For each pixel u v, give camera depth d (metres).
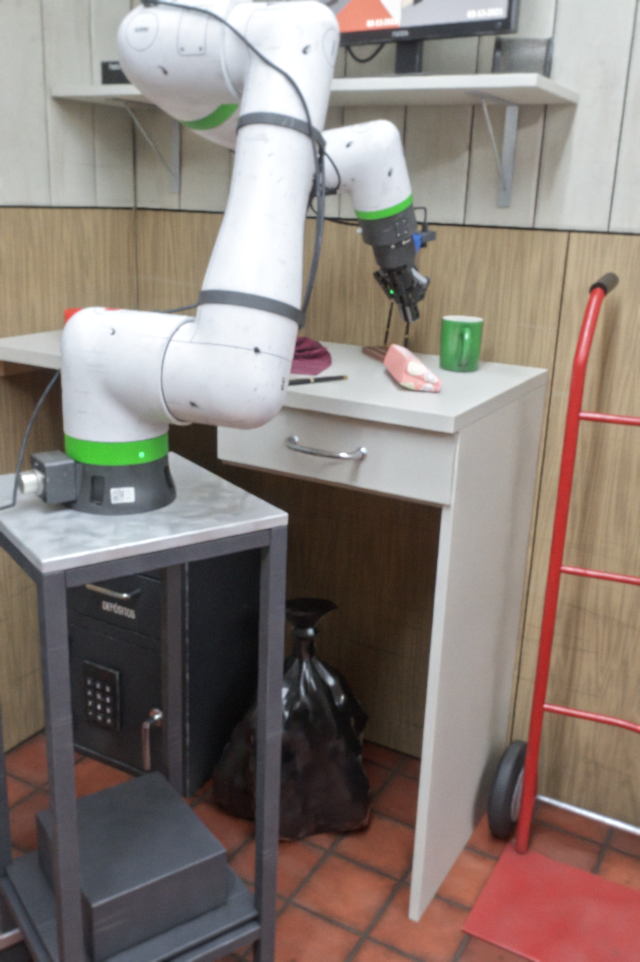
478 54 1.713
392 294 1.707
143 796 1.489
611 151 1.634
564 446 1.593
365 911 1.697
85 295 2.086
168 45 1.122
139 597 1.908
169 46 1.121
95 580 1.069
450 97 1.623
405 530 2.030
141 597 1.905
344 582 2.144
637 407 1.720
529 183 1.717
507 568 1.783
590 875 1.798
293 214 1.088
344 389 1.520
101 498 1.184
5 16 1.764
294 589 2.222
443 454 1.410
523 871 1.803
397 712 2.161
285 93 1.069
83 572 1.057
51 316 2.006
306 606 1.846
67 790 1.122
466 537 1.519
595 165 1.653
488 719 1.863
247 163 1.082
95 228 2.075
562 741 1.967
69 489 1.170
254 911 1.394
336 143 1.508
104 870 1.324
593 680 1.897
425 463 1.429
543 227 1.726
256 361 1.063
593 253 1.691
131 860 1.346
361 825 1.875
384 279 1.704
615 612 1.838
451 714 1.626
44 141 1.903
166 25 1.120
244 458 1.599
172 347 1.090
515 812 1.876
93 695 2.038
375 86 1.547
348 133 1.506
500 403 1.552
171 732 1.587
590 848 1.887
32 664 2.149
